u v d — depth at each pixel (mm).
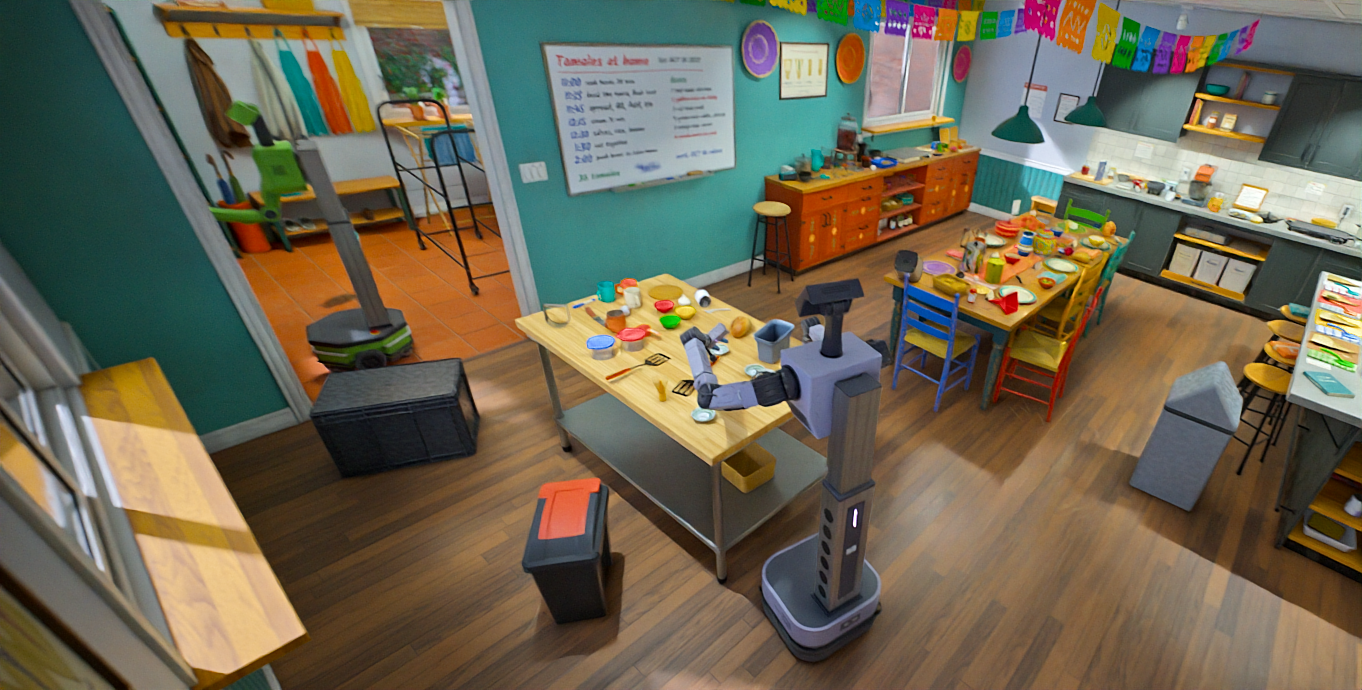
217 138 4731
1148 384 4736
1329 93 5308
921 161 6651
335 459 3002
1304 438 4080
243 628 1434
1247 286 6435
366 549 2735
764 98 5120
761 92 5068
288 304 4426
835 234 5927
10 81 2240
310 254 5137
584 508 2422
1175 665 2661
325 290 4653
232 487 2954
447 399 3083
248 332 3064
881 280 5926
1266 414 3682
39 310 2272
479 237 5728
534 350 4248
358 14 5092
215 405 3076
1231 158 6197
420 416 3071
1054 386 3991
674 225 4905
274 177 3221
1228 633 2833
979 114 7680
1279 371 3763
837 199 5715
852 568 2338
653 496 2859
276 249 5151
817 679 2439
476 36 3316
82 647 902
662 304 3182
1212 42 3799
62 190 2432
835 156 6003
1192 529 3402
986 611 2797
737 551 2942
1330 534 3283
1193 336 5574
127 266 2652
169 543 1605
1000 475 3626
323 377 3753
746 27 4694
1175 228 6208
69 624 945
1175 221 6183
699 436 2339
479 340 4284
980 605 2822
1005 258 4565
